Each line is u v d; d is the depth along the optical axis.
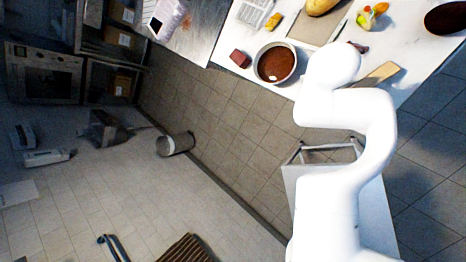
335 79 0.235
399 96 0.440
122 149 1.762
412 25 0.414
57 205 1.075
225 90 1.815
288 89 0.592
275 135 1.562
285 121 1.497
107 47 2.412
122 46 2.227
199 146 2.125
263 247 1.425
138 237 1.105
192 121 2.146
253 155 1.712
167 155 1.858
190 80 2.087
